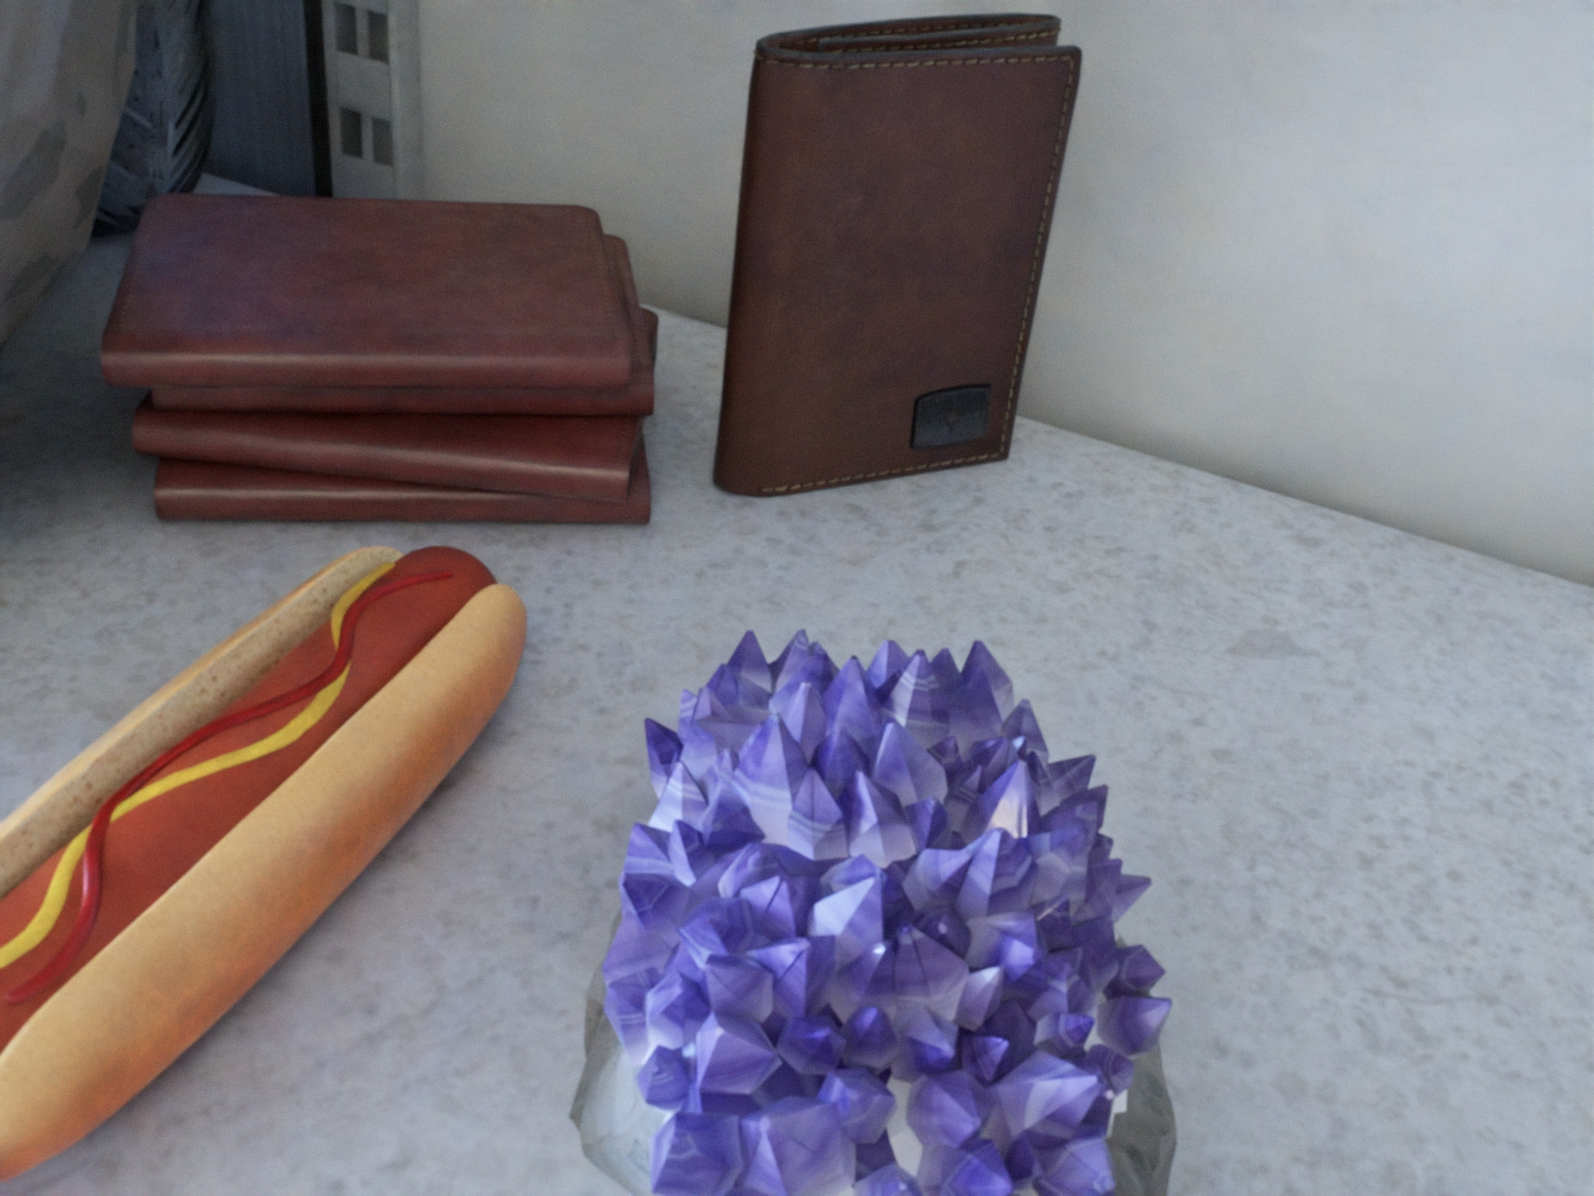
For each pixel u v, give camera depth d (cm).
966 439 42.4
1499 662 38.2
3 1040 22.0
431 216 41.1
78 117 30.0
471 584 31.5
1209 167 41.9
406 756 28.0
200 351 34.5
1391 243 41.0
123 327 34.6
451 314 36.8
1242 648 37.6
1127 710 35.2
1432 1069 27.9
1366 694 36.6
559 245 40.6
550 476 36.8
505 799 30.8
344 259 38.5
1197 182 42.2
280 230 39.5
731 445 39.8
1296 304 42.8
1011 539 40.3
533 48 48.1
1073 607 38.2
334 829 26.3
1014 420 42.8
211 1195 23.5
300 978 26.9
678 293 50.3
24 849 24.9
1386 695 36.7
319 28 51.4
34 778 29.9
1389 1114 27.0
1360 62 39.2
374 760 27.4
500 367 35.9
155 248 37.9
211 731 26.8
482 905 28.6
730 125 46.8
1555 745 35.8
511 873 29.3
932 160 37.1
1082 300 45.1
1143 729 34.7
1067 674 36.0
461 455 36.7
